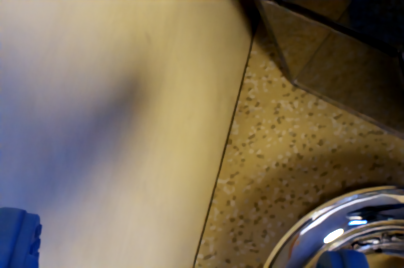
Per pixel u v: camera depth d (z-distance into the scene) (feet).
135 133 1.263
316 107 1.520
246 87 1.595
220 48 1.515
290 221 1.433
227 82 1.549
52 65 1.072
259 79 1.593
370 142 1.448
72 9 1.105
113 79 1.202
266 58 1.610
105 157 1.193
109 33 1.187
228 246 1.453
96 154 1.172
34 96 1.042
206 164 1.487
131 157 1.256
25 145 1.031
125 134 1.238
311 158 1.476
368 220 1.316
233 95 1.576
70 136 1.115
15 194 1.018
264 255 1.421
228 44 1.545
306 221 1.330
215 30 1.493
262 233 1.441
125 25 1.223
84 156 1.146
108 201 1.206
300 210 1.436
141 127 1.278
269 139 1.524
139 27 1.259
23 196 1.032
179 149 1.392
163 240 1.359
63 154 1.103
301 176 1.466
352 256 0.748
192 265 1.459
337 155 1.460
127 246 1.259
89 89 1.149
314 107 1.522
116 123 1.214
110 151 1.204
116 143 1.217
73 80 1.115
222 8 1.516
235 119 1.570
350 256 0.748
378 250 1.268
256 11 1.658
